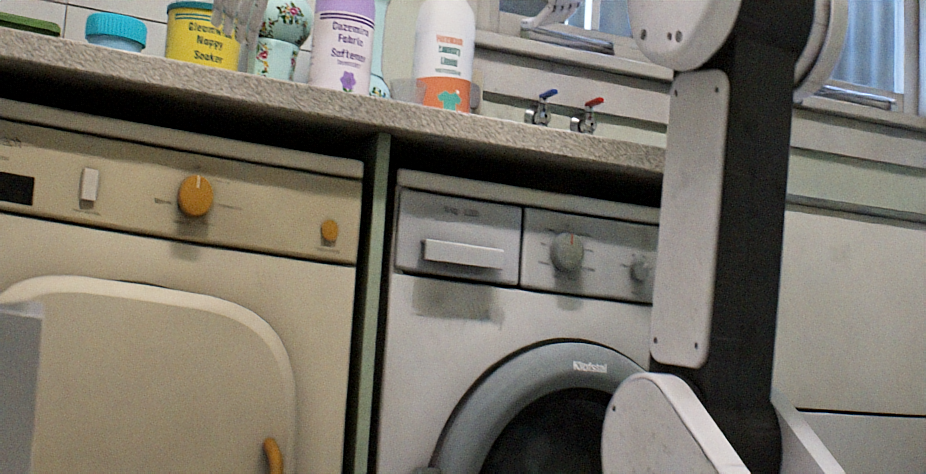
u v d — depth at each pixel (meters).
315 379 1.883
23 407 1.033
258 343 1.826
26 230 1.763
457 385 1.966
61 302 1.732
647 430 1.451
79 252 1.786
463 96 2.330
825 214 2.300
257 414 1.809
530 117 2.736
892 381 2.301
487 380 1.964
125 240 1.813
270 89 1.880
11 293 1.713
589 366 1.998
